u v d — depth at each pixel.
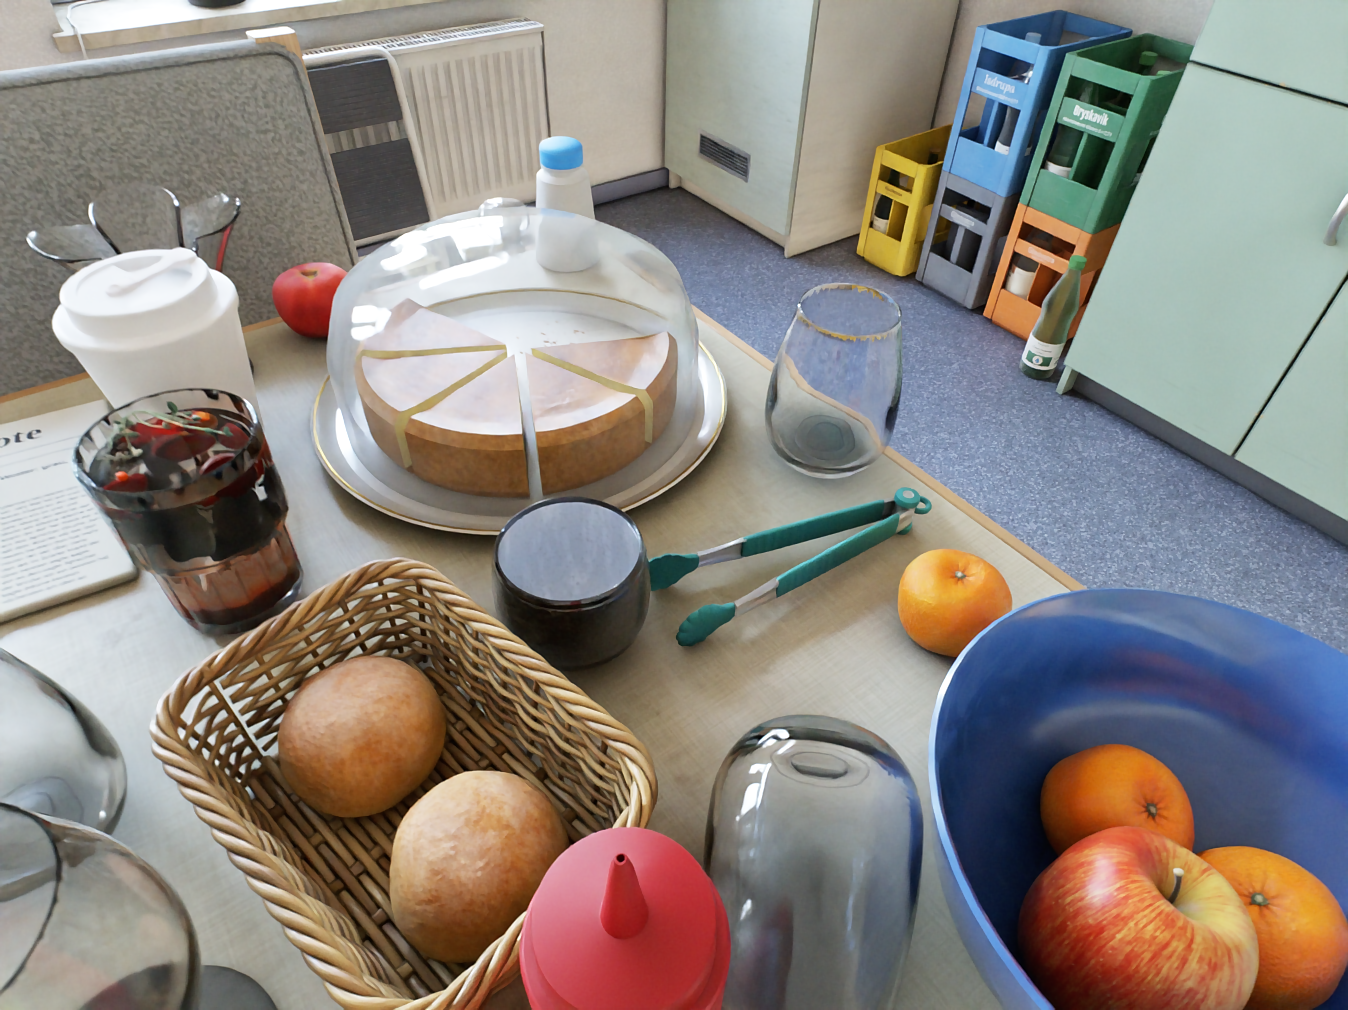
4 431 0.597
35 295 0.701
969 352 2.069
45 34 1.644
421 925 0.337
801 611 0.507
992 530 0.562
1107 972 0.296
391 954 0.358
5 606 0.484
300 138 0.754
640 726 0.447
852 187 2.384
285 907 0.311
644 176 2.656
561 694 0.380
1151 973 0.289
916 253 2.296
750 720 0.452
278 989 0.352
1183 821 0.364
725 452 0.613
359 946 0.342
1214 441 1.680
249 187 0.749
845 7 2.002
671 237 2.473
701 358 0.678
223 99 0.706
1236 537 1.624
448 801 0.357
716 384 0.652
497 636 0.403
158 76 0.678
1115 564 1.564
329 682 0.398
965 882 0.293
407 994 0.343
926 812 0.416
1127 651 0.409
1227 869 0.348
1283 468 1.594
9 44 1.622
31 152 0.652
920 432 1.835
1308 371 1.494
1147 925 0.293
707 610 0.469
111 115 0.670
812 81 2.073
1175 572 1.553
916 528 0.561
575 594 0.497
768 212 2.351
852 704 0.460
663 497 0.576
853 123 2.240
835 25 2.015
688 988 0.196
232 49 0.700
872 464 0.607
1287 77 1.352
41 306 0.707
